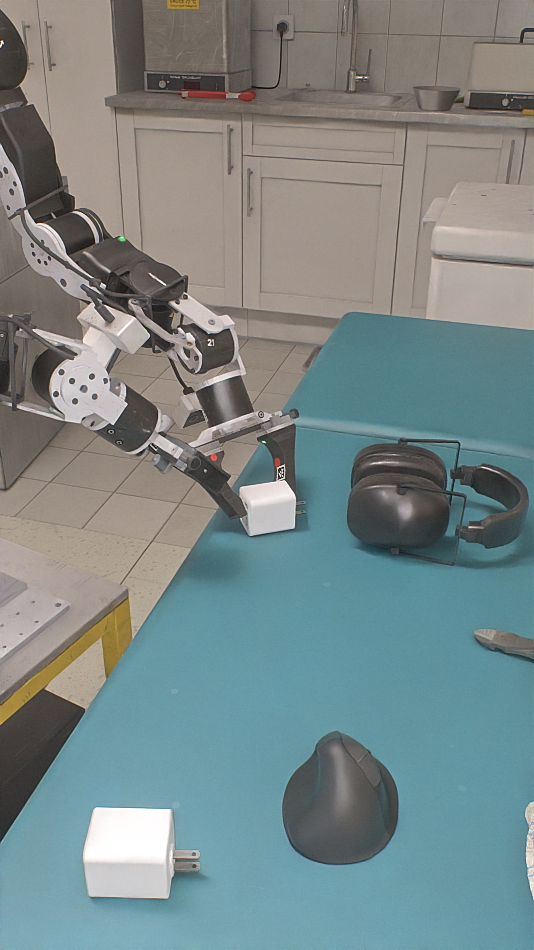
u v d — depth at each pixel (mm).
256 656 795
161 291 949
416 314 3188
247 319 3459
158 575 2076
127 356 3316
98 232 1016
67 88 3305
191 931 562
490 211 1768
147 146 3177
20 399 791
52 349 749
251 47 3442
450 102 2856
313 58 3398
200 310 955
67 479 2477
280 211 3154
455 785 668
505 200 1866
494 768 684
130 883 569
